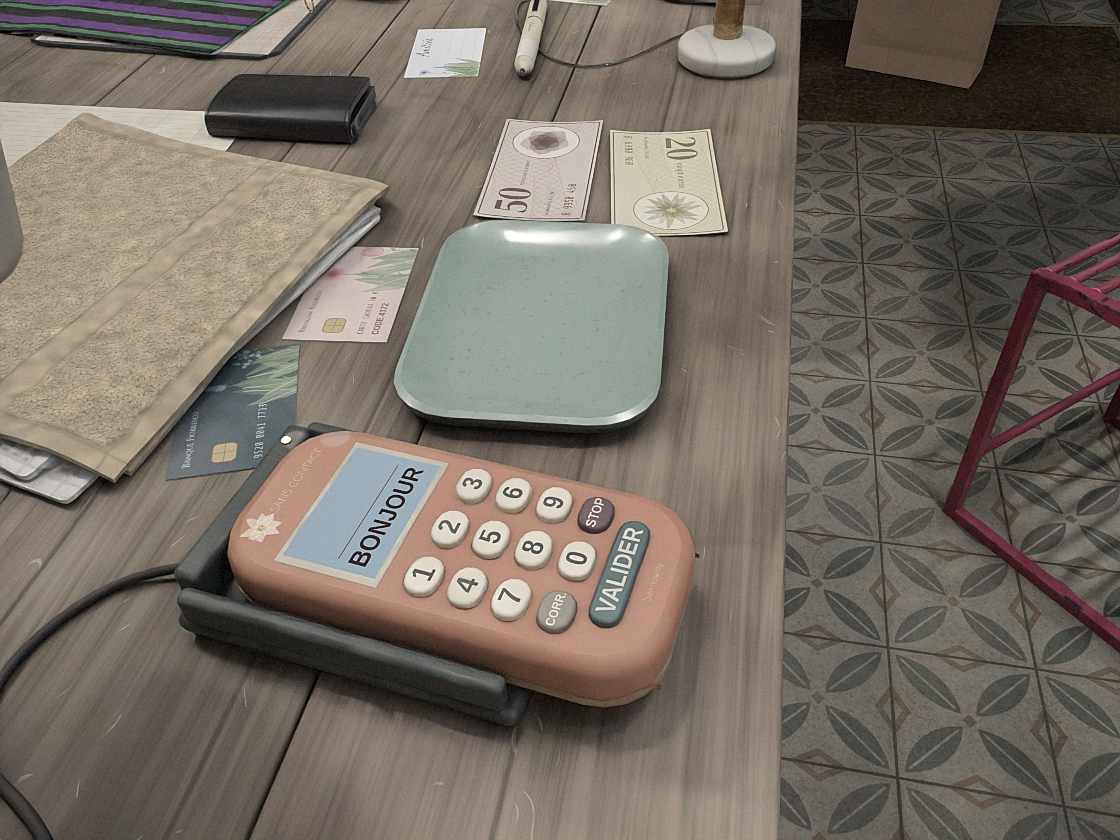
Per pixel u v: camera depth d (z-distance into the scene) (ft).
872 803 4.080
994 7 8.730
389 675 1.072
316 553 1.111
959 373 6.053
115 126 2.029
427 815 1.013
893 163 7.985
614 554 1.087
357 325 1.629
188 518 1.326
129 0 2.709
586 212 1.876
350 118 2.109
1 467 1.368
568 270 1.708
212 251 1.709
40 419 1.398
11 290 1.633
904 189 7.681
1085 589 4.841
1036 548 5.035
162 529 1.313
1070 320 6.402
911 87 8.969
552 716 1.091
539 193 1.932
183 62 2.449
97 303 1.602
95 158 1.963
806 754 4.244
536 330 1.585
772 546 1.259
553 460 1.386
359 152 2.081
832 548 5.071
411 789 1.034
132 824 1.018
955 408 5.822
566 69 2.358
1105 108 8.514
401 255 1.781
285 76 2.227
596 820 1.003
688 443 1.402
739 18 2.272
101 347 1.517
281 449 1.279
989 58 9.356
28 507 1.351
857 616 4.758
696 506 1.313
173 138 2.145
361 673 1.100
